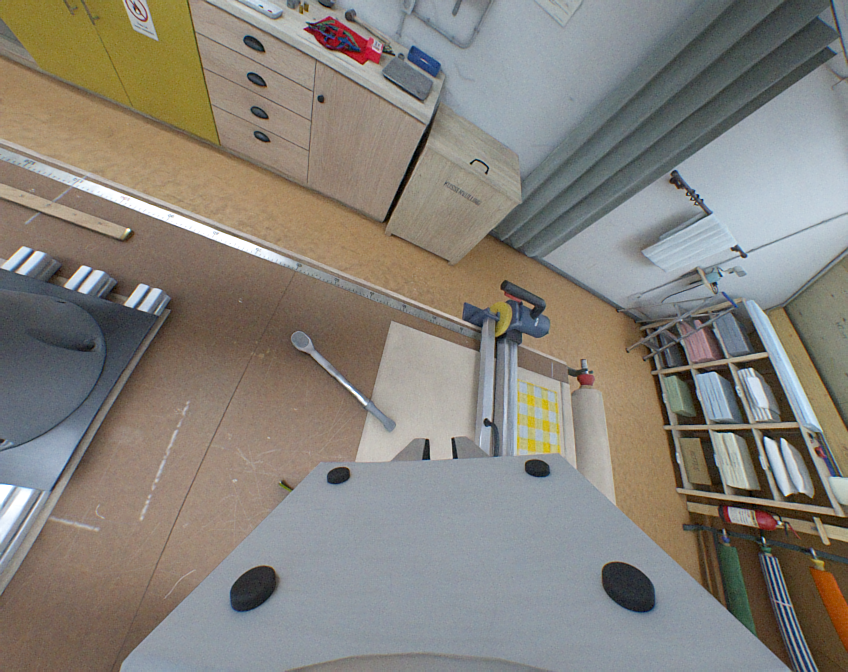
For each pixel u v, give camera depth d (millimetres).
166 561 339
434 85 1331
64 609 276
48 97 1207
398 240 1966
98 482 337
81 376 324
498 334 745
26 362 260
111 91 1251
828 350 2054
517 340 758
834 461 1879
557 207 1992
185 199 1370
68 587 285
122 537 327
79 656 268
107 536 320
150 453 377
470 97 1549
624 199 1826
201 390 440
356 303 642
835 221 1629
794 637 1513
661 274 2550
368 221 1905
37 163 433
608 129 1474
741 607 1762
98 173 1206
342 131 1317
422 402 620
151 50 1060
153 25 971
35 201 408
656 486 2286
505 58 1342
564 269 2790
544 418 775
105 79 1194
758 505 2996
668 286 2682
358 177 1559
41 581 276
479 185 1422
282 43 1001
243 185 1562
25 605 264
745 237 1953
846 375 1902
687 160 1579
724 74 1081
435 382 656
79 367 321
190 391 432
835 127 1198
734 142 1412
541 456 67
